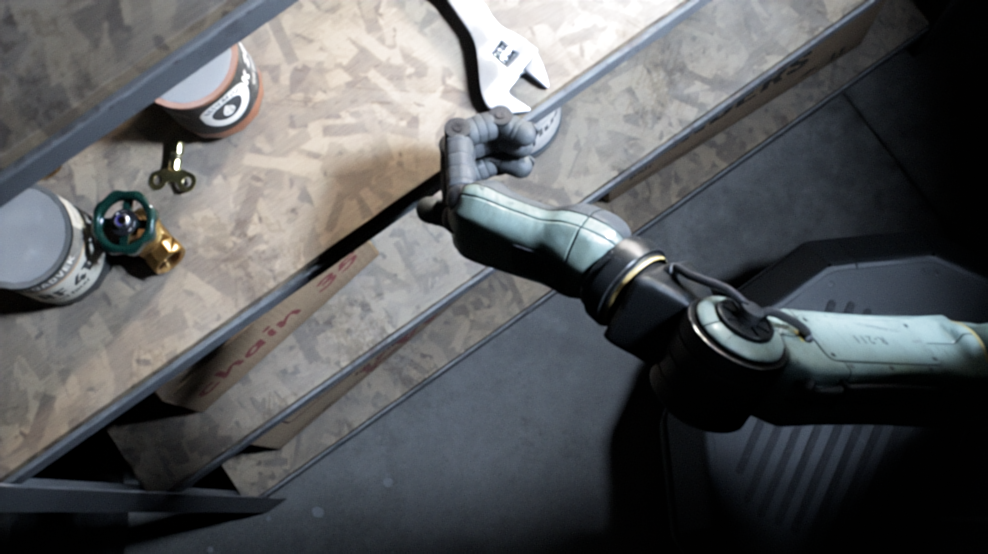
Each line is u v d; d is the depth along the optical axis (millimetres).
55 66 591
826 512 1562
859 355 861
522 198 872
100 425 1021
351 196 1007
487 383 1883
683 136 1421
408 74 1019
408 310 1398
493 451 1867
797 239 1879
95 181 1026
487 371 1885
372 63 1022
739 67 1410
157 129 1028
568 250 851
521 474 1859
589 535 1838
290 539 1871
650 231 1898
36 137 591
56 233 921
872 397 874
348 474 1878
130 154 1027
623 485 1845
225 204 1014
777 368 803
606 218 852
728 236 1888
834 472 1570
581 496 1847
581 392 1870
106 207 941
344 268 1348
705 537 1597
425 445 1876
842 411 871
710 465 1584
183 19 590
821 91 1787
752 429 1586
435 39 1021
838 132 1899
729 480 1579
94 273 975
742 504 1573
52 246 920
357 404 1772
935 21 1802
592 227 846
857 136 1896
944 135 1886
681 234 1894
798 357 826
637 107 1413
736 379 795
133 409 1405
